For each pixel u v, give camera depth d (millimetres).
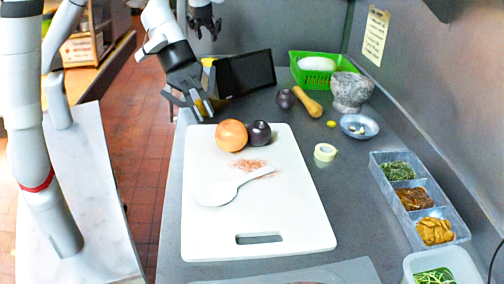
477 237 547
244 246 543
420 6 757
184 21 1239
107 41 3661
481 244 531
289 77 1231
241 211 614
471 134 606
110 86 3111
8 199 1656
